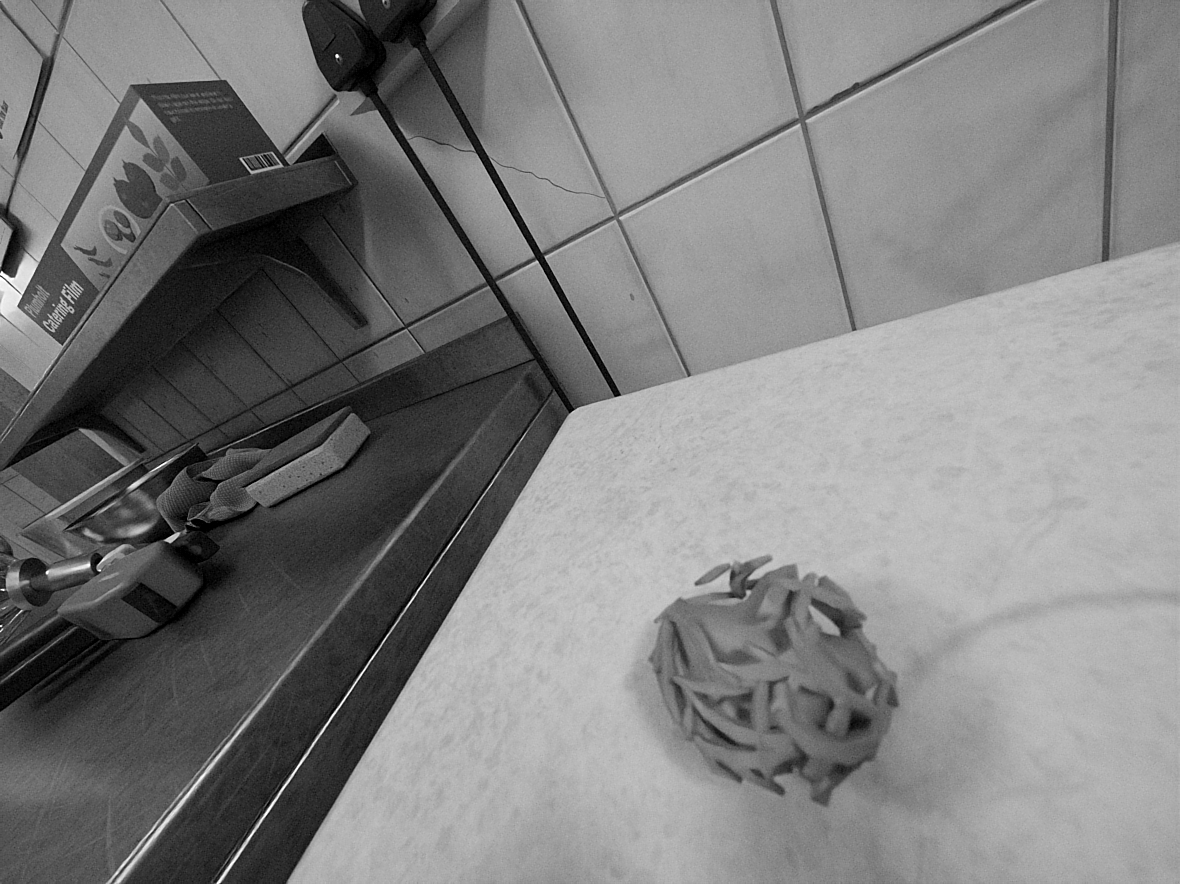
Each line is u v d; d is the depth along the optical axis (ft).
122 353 2.334
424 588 1.051
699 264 1.327
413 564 1.040
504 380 1.557
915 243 1.127
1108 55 0.854
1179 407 0.448
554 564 0.719
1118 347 0.534
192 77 1.480
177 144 1.179
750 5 0.962
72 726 1.042
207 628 1.110
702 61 1.044
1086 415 0.487
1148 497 0.401
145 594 1.210
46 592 2.177
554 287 1.335
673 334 1.492
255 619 1.017
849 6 0.918
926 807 0.319
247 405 2.644
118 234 1.450
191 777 0.687
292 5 1.140
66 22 1.509
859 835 0.324
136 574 1.235
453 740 0.552
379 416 2.076
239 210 1.190
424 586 1.052
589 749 0.464
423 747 0.566
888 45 0.934
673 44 1.042
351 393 2.032
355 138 1.429
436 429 1.492
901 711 0.367
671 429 0.864
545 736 0.499
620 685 0.503
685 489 0.709
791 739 0.296
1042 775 0.305
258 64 1.382
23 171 2.022
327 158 1.432
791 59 0.996
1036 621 0.370
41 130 1.837
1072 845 0.277
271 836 0.738
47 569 2.117
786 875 0.326
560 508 0.836
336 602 0.900
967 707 0.350
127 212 1.379
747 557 0.554
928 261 1.141
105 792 0.767
